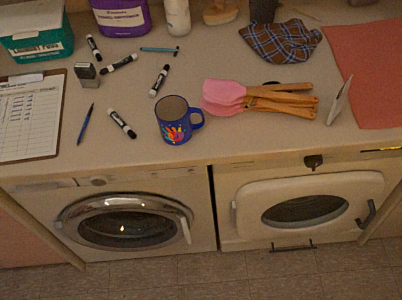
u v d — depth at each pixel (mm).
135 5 1088
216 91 916
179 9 1088
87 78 1039
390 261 1646
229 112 981
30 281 1703
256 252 1706
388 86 1003
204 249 1675
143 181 1123
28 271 1728
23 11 1079
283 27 1152
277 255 1693
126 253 1650
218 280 1651
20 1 1222
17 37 1034
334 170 1138
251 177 1139
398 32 1110
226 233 1513
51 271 1721
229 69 1080
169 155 936
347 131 939
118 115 997
